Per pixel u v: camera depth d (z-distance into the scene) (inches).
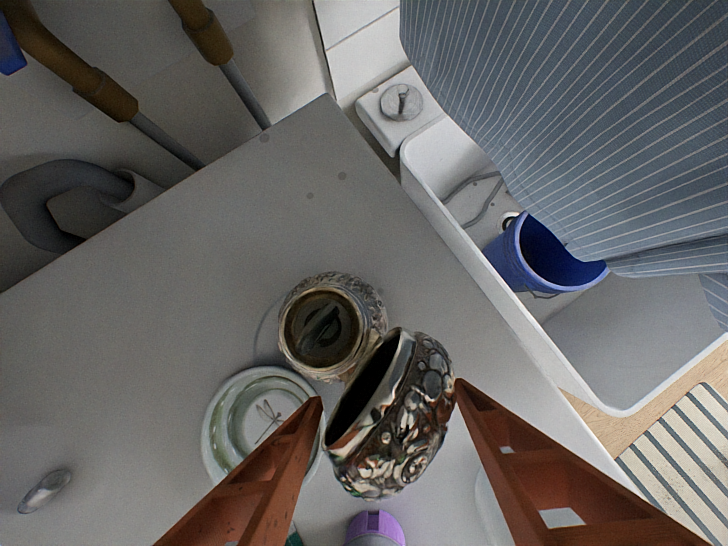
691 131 5.20
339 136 9.25
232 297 8.34
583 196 7.99
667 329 14.14
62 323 8.43
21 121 8.23
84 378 8.08
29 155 9.04
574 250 9.36
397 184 8.84
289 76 12.13
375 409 2.49
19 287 8.73
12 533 7.36
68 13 6.96
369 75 14.51
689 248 6.38
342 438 2.53
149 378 7.99
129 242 8.85
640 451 40.16
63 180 8.75
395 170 27.27
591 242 8.50
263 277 8.42
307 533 7.05
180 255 8.68
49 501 7.48
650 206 6.48
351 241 8.51
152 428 7.72
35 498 6.94
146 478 7.48
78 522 7.34
